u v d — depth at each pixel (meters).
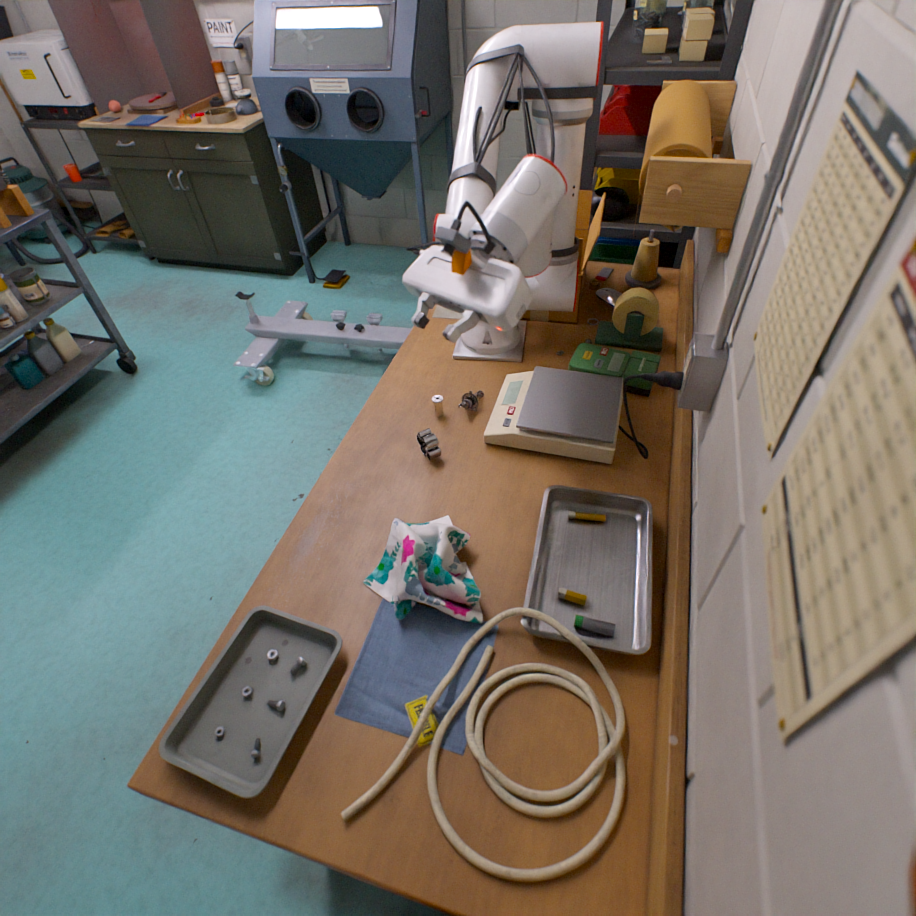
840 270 0.435
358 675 0.823
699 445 0.935
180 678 1.757
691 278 1.400
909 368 0.309
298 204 3.515
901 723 0.271
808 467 0.428
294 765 0.742
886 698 0.282
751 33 1.172
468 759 0.736
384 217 3.696
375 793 0.705
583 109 1.005
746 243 0.724
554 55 0.950
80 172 3.793
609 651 0.828
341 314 2.800
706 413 0.922
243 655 0.854
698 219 0.974
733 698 0.521
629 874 0.641
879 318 0.355
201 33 3.157
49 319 2.650
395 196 3.565
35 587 2.029
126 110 3.317
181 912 1.344
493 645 0.845
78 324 3.336
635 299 1.281
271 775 0.709
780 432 0.511
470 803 0.700
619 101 1.661
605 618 0.864
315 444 2.480
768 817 0.397
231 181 3.170
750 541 0.557
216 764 0.747
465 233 0.863
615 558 0.939
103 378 2.929
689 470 0.952
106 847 1.447
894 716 0.274
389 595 0.914
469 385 1.290
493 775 0.705
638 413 1.191
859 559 0.325
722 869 0.469
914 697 0.261
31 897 1.379
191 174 3.213
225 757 0.752
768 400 0.563
